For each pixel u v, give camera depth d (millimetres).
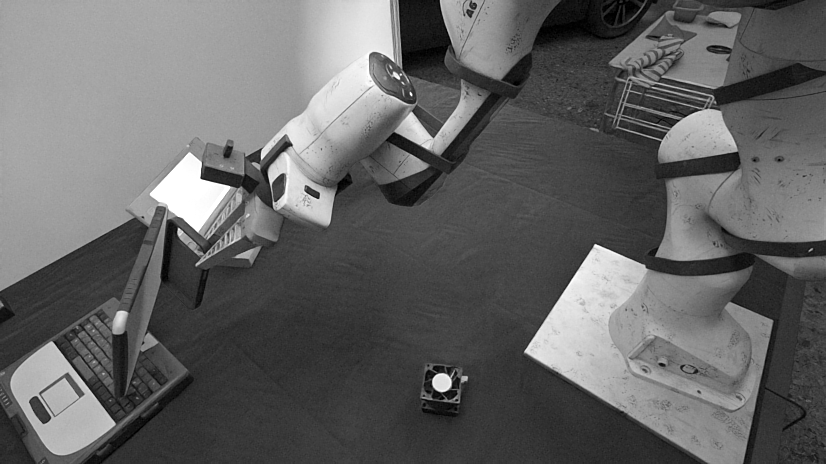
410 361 720
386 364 718
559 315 760
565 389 673
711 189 483
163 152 1024
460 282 842
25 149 813
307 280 863
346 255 910
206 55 1008
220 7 987
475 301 807
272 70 1167
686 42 1977
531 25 366
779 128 374
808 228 397
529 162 1135
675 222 548
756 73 360
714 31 2064
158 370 693
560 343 718
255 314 806
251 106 1162
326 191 471
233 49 1054
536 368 701
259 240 477
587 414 643
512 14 349
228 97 1097
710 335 603
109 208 980
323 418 656
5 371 702
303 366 722
